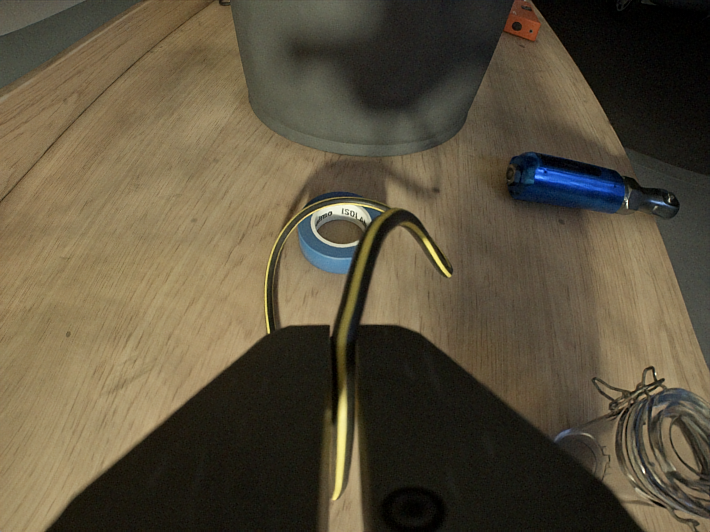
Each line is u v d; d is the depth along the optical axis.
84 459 0.179
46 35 0.304
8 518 0.159
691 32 4.051
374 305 0.255
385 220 0.102
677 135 2.273
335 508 0.183
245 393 0.065
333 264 0.256
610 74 2.744
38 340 0.215
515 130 0.386
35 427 0.184
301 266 0.268
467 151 0.354
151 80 0.404
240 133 0.346
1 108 0.266
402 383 0.069
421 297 0.261
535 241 0.297
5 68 0.276
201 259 0.265
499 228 0.302
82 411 0.194
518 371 0.234
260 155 0.329
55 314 0.228
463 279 0.271
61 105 0.328
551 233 0.304
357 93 0.275
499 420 0.057
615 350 0.245
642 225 0.325
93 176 0.306
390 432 0.055
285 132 0.337
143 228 0.276
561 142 0.386
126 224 0.278
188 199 0.295
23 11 0.283
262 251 0.272
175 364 0.221
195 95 0.383
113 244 0.266
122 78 0.410
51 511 0.161
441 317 0.253
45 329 0.221
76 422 0.190
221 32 0.487
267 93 0.310
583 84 0.497
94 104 0.376
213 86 0.394
